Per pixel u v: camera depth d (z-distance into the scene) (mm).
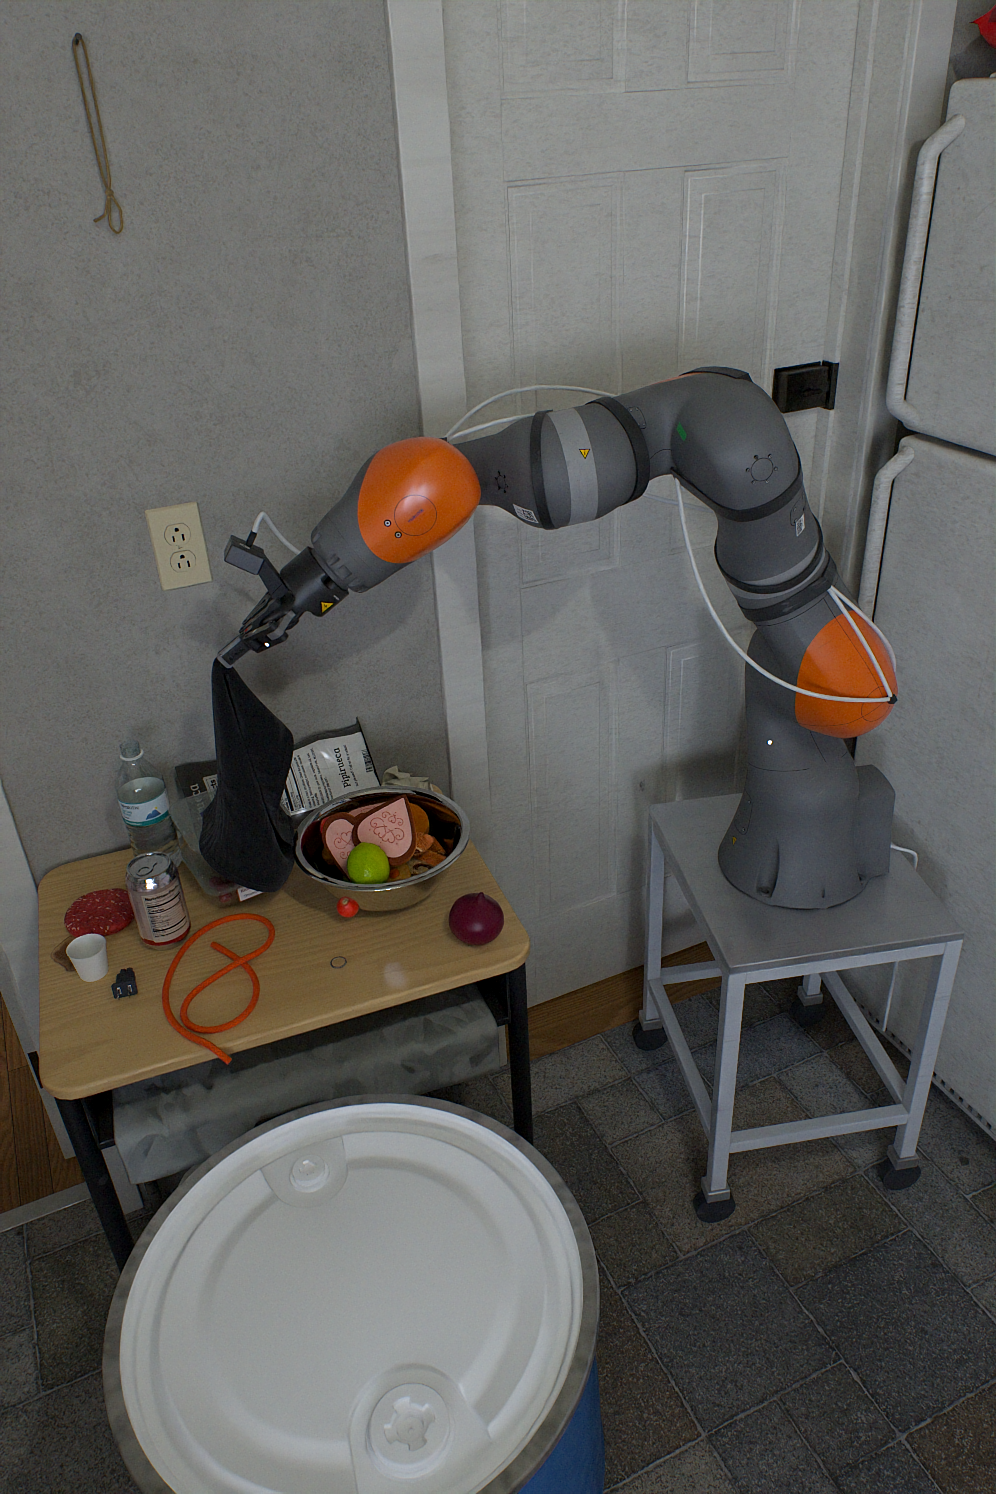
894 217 1701
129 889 1372
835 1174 1967
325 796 1644
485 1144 1169
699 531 1963
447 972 1364
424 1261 1047
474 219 1538
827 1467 1555
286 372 1429
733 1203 1875
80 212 1250
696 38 1561
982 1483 1528
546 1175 1116
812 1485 1536
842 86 1684
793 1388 1651
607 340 1716
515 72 1477
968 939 1832
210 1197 1137
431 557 1635
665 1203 1933
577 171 1569
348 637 1645
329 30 1273
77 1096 1236
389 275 1429
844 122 1713
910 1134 1853
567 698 2003
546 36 1470
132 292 1310
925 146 1442
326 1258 1055
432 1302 1011
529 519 1312
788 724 1641
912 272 1514
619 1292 1795
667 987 2388
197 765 1625
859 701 1473
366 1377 955
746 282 1770
